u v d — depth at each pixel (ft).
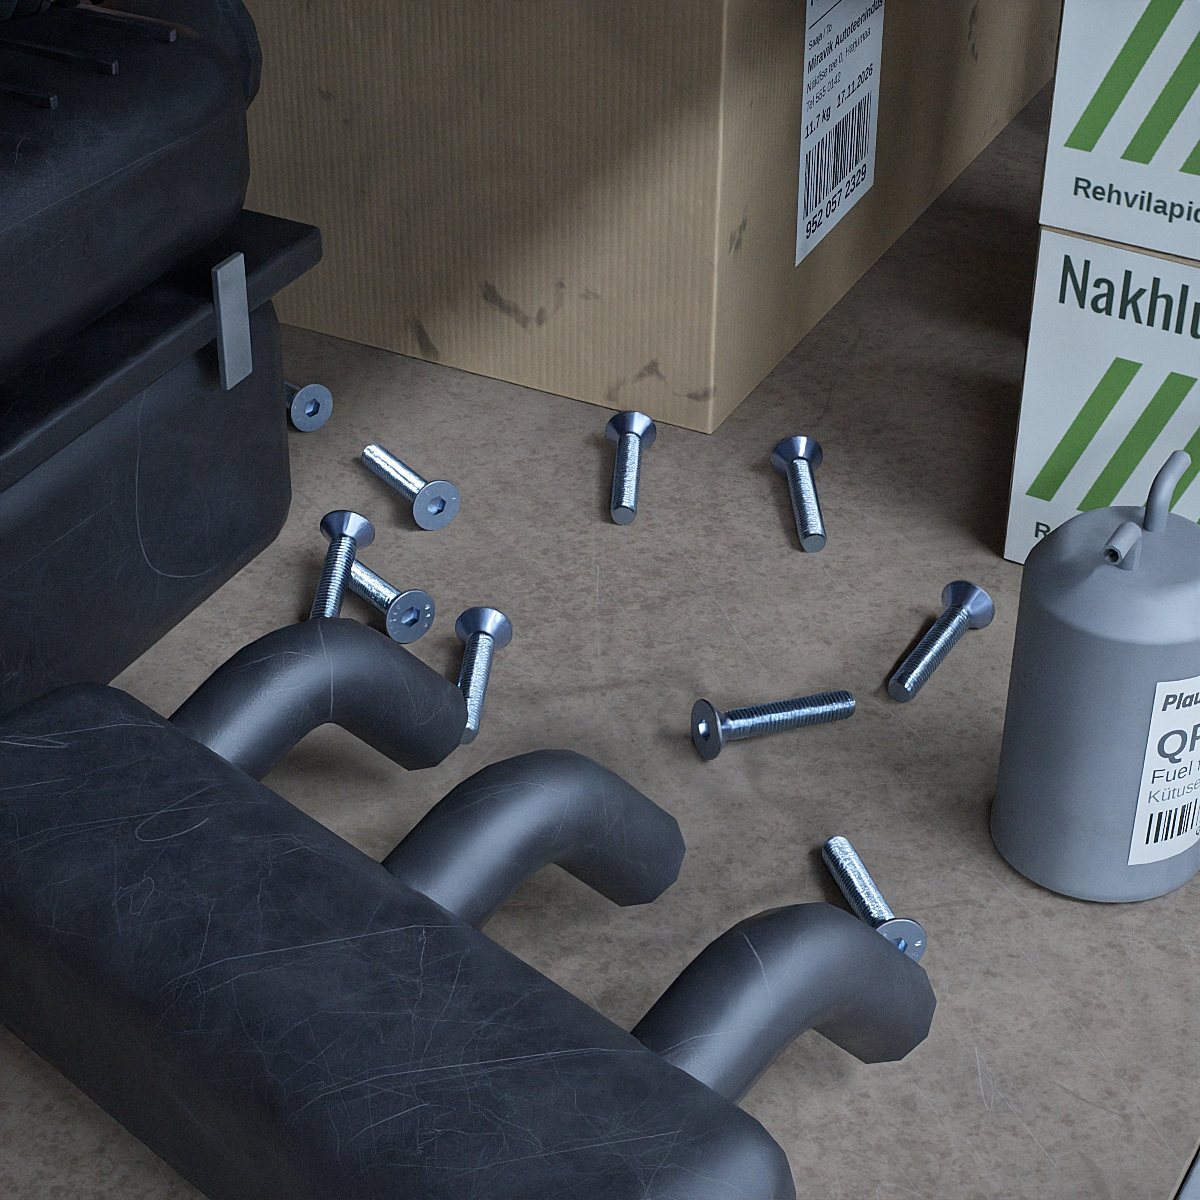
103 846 2.613
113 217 3.035
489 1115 2.299
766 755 3.237
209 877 2.573
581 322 3.917
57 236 2.946
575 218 3.824
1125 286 3.310
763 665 3.403
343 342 4.158
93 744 2.758
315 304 4.151
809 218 4.047
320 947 2.486
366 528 3.525
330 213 4.041
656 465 3.838
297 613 3.498
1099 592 2.804
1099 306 3.344
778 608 3.517
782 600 3.534
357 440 3.893
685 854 3.071
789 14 3.745
